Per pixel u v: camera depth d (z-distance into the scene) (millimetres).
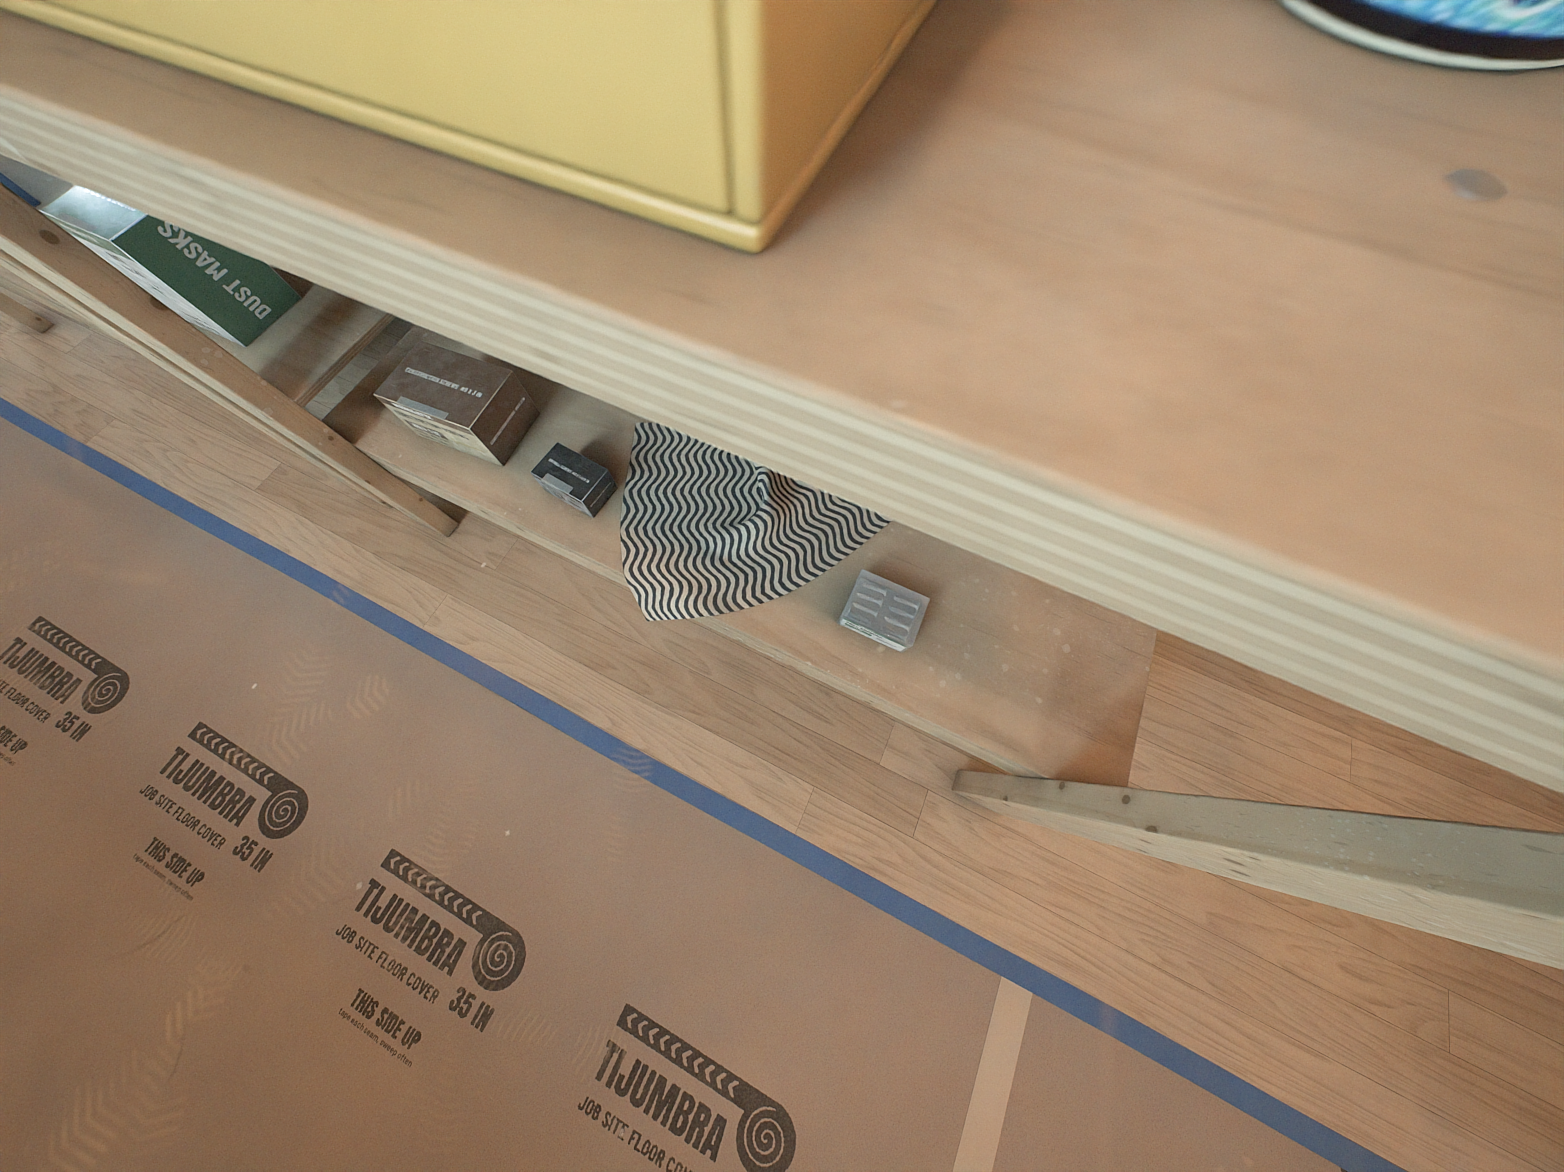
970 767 836
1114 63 94
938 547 683
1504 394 64
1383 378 65
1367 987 718
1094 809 474
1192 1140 660
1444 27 87
